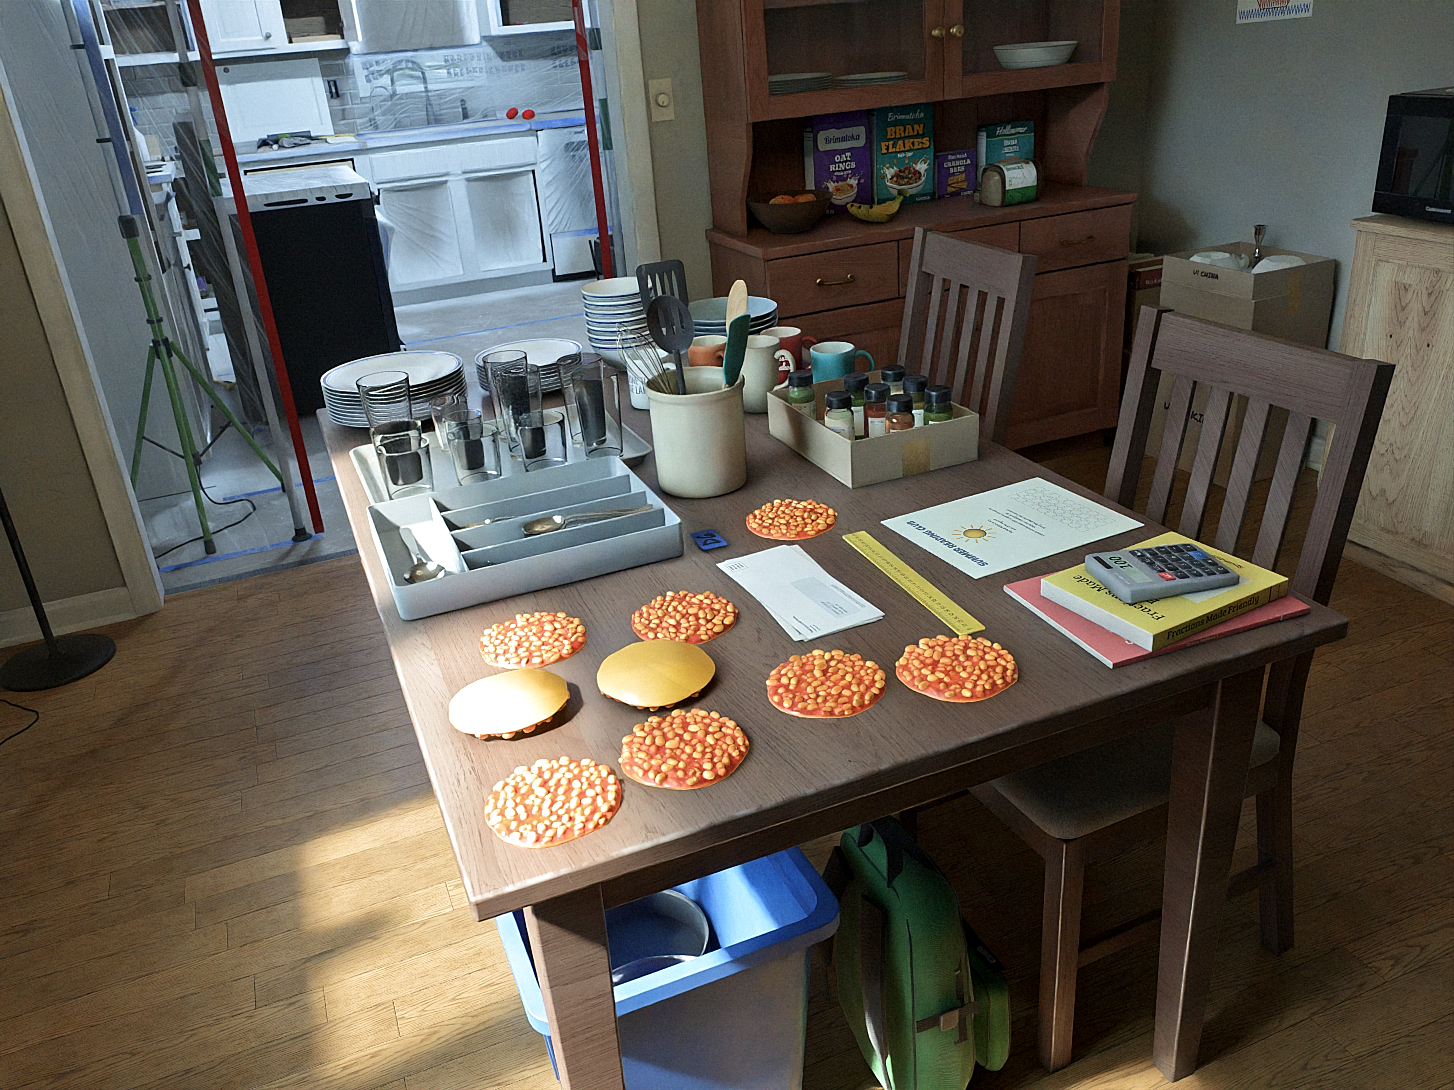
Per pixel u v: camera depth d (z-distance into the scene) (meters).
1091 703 1.200
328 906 2.115
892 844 1.502
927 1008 1.513
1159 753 1.589
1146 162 4.004
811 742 1.169
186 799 2.450
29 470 3.041
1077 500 1.659
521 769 1.146
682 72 3.312
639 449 1.960
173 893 2.179
